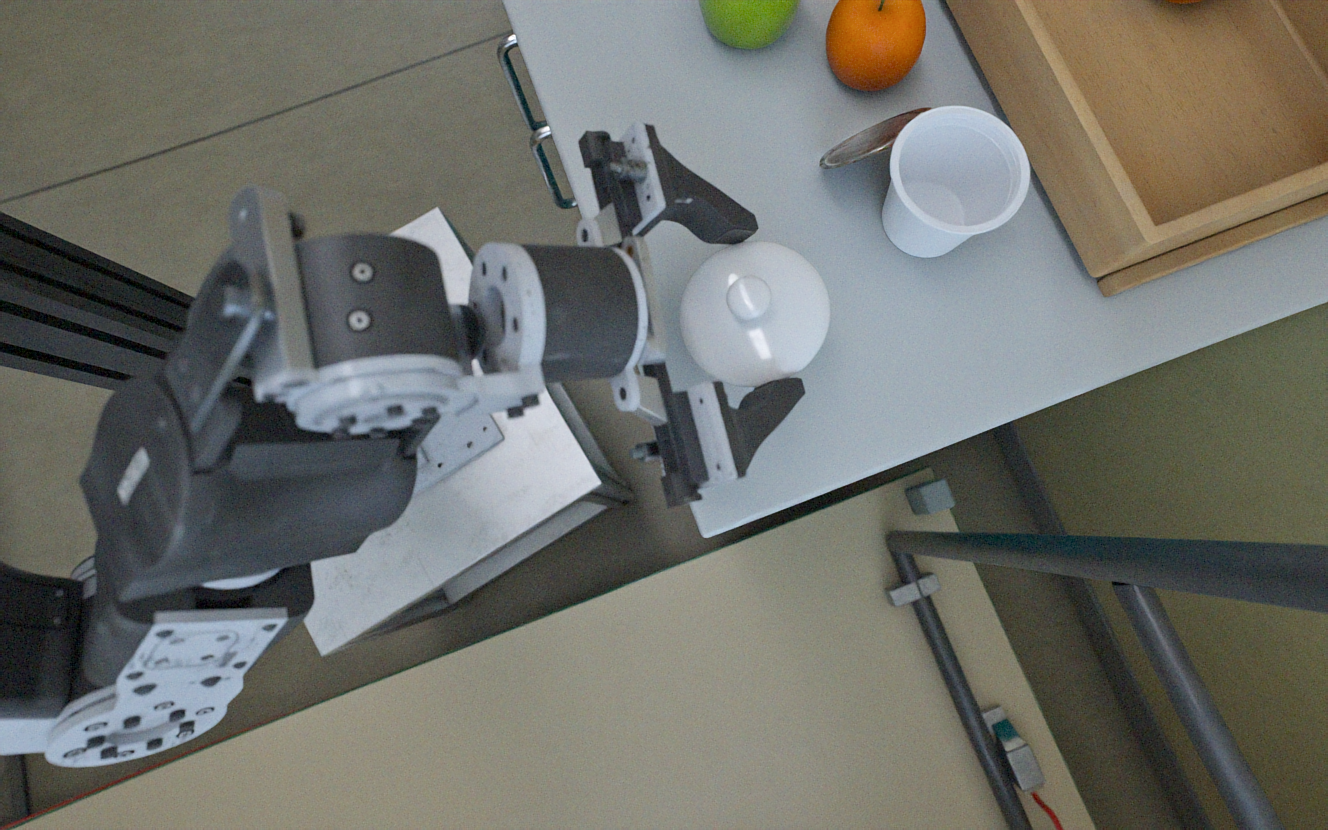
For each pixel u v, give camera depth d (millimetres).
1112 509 1004
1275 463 709
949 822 862
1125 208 337
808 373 386
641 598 927
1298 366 647
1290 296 385
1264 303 384
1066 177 369
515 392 232
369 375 196
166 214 1413
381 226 1391
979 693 890
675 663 910
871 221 401
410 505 808
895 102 415
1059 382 380
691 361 389
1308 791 847
